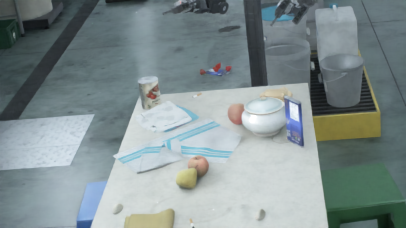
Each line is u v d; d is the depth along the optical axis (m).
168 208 2.216
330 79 4.105
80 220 2.839
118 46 6.072
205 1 3.331
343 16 4.572
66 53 6.070
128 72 5.499
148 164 2.530
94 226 2.220
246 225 2.127
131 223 2.193
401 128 4.171
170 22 6.495
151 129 2.779
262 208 2.198
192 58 5.606
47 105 5.107
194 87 5.082
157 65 5.560
